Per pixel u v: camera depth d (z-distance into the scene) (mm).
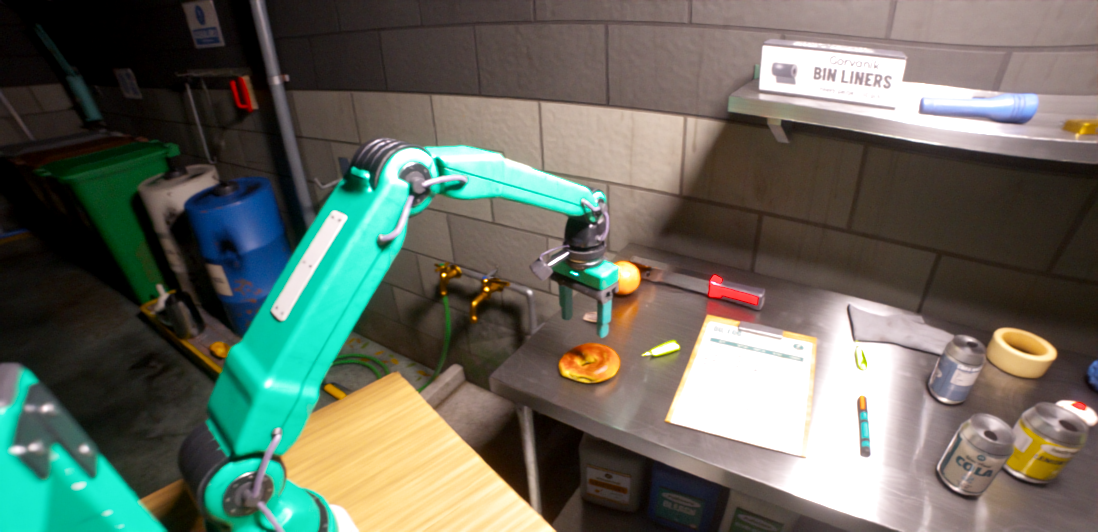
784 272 1167
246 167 2374
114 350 2394
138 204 2501
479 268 1745
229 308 2157
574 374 896
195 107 2420
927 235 946
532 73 1285
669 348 950
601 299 805
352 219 466
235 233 1980
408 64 1493
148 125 2914
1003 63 754
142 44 2456
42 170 2306
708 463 730
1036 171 793
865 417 756
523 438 1010
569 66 1221
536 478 1072
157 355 2347
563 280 850
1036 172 794
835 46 810
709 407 823
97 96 3228
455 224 1708
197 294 2484
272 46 1768
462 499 678
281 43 1782
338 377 2196
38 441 150
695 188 1196
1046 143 619
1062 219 803
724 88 1049
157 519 637
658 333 1012
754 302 1050
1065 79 724
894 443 723
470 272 1695
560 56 1221
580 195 714
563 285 876
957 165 860
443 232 1761
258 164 2289
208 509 412
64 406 2035
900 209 956
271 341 447
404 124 1622
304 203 2086
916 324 963
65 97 3558
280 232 2174
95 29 2712
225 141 2386
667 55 1081
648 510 1311
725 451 746
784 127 900
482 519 650
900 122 712
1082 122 627
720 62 1027
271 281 2162
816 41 904
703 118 1106
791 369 887
